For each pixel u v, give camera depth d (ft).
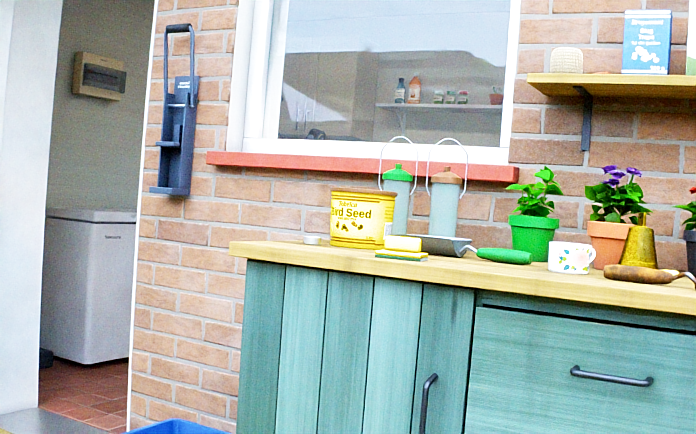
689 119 5.305
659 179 5.412
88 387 11.276
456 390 4.236
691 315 3.706
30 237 9.660
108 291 12.463
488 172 5.864
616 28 5.537
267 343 4.836
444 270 4.189
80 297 12.184
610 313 3.897
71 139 13.330
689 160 5.310
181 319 7.521
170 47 7.597
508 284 4.018
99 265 12.228
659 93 5.188
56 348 12.491
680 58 5.328
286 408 4.771
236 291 7.197
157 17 7.682
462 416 4.222
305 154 7.164
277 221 6.966
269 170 7.006
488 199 6.023
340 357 4.585
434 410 4.299
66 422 9.443
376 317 4.469
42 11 9.427
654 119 5.421
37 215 9.733
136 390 7.828
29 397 9.832
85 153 13.668
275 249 4.713
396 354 4.409
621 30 5.520
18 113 9.286
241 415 4.939
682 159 5.339
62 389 11.007
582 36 5.665
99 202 14.107
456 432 4.236
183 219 7.509
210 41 7.343
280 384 4.791
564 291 3.878
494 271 4.158
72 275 12.274
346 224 5.230
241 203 7.169
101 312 12.355
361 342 4.517
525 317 4.051
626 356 3.801
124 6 14.125
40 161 9.691
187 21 7.487
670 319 3.755
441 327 4.277
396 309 4.408
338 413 4.594
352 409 4.548
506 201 5.958
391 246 4.545
